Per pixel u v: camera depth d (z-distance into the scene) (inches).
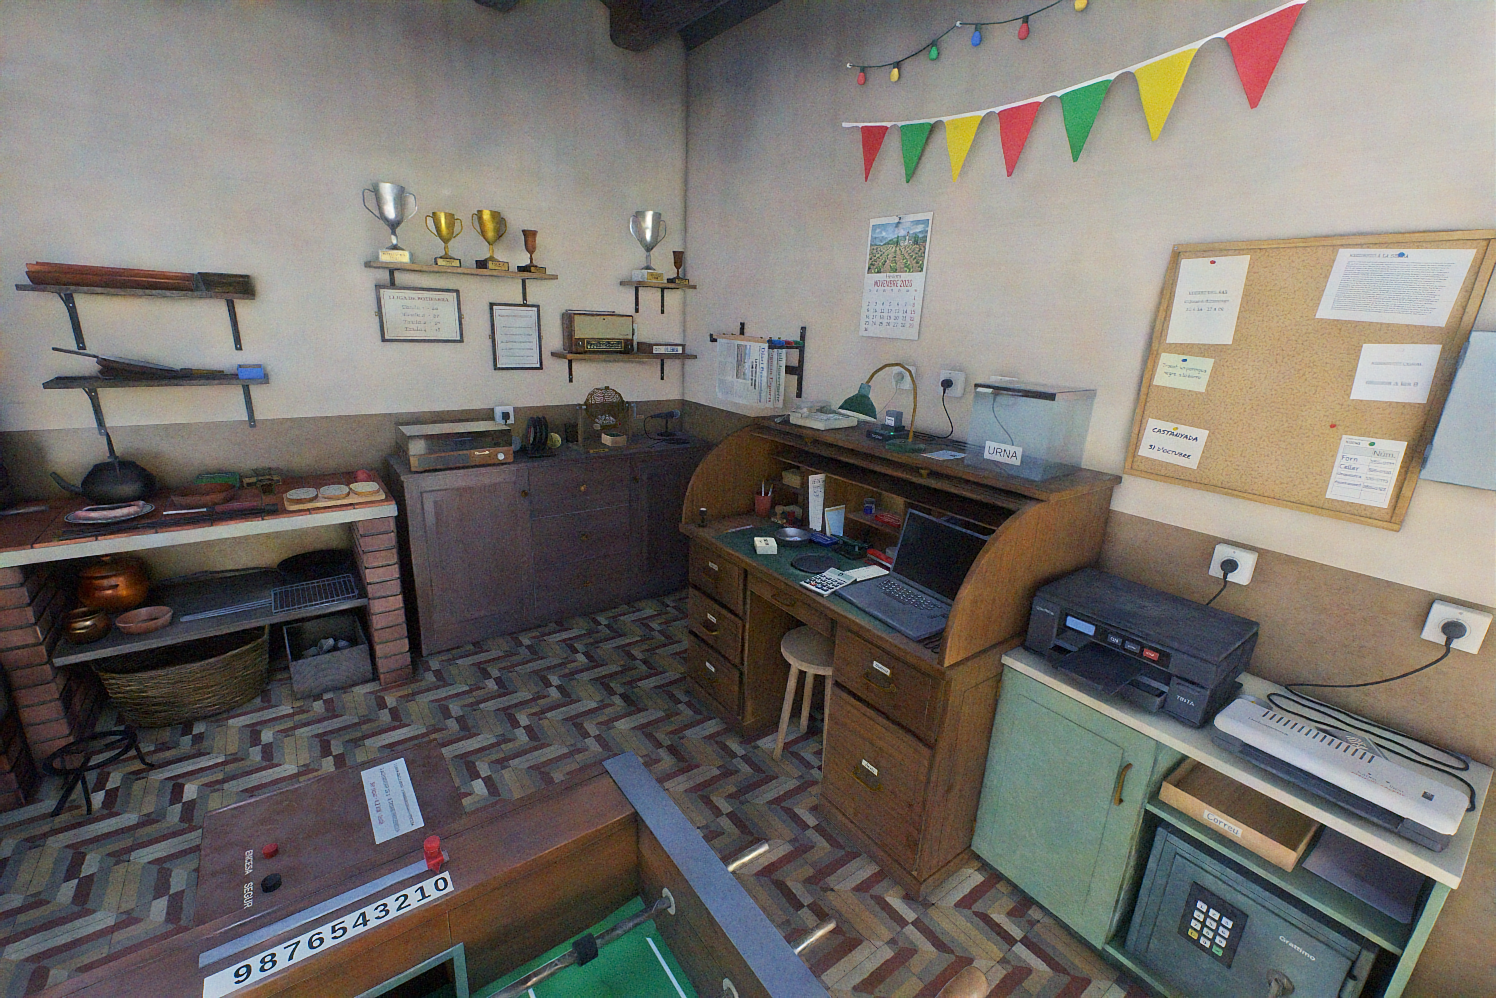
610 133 123.86
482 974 30.16
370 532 96.70
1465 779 50.69
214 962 24.84
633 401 141.55
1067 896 64.44
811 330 110.65
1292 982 51.13
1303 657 61.50
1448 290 50.42
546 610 124.33
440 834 31.26
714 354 135.76
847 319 103.48
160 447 96.23
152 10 84.60
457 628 114.63
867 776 72.48
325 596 99.49
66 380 84.90
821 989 24.81
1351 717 58.12
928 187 87.93
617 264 131.38
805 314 111.32
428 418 117.43
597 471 123.25
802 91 104.64
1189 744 53.40
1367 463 55.56
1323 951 49.19
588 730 95.43
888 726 68.78
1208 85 61.40
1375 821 44.48
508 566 117.44
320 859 38.70
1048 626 64.97
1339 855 52.67
